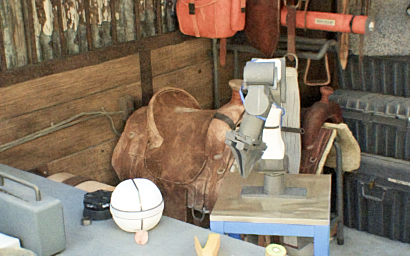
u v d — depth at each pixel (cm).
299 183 232.6
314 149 372.5
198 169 321.7
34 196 199.0
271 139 210.3
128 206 205.6
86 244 205.1
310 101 501.7
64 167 341.9
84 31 347.1
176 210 331.6
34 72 318.6
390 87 403.4
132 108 362.8
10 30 315.6
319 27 342.3
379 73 404.7
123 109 360.8
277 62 194.2
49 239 195.7
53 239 196.7
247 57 437.0
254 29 364.7
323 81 406.2
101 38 355.0
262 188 227.3
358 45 399.5
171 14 390.4
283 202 218.8
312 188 228.2
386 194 401.7
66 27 339.7
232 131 176.7
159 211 209.6
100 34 354.0
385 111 394.6
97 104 350.7
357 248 404.5
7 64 316.9
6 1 311.2
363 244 408.8
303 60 485.7
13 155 318.1
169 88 351.8
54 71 326.9
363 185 409.1
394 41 387.4
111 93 356.5
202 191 319.3
